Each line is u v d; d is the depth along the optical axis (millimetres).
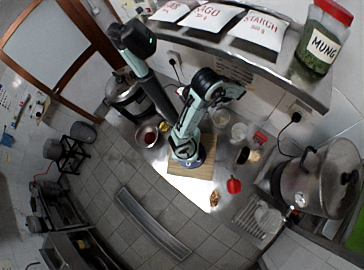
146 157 900
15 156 1133
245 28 216
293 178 369
